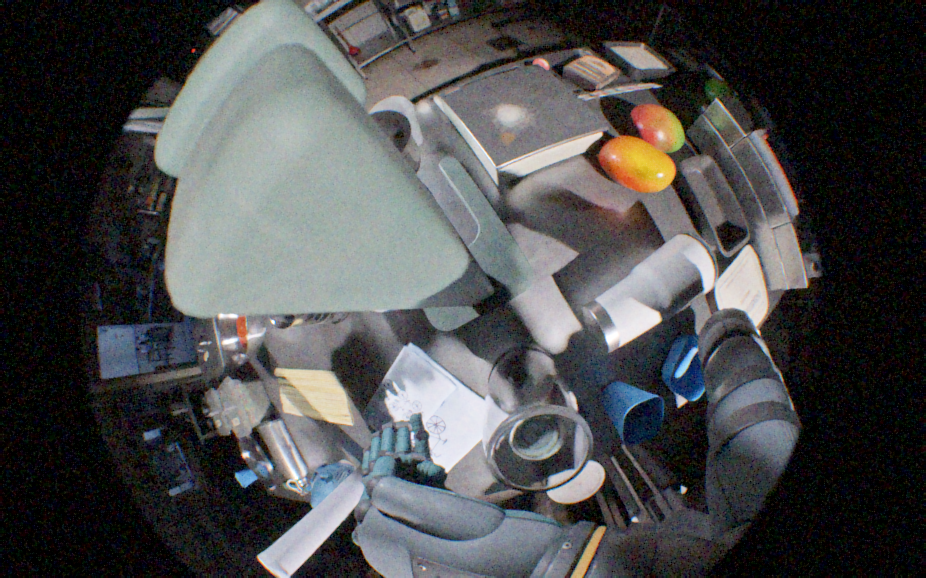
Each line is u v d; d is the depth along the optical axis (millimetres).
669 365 237
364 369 391
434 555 56
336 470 351
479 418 329
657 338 268
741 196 161
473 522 63
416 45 1328
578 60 247
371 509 80
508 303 330
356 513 80
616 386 265
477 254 318
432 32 1287
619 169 232
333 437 418
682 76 174
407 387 354
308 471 453
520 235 324
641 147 195
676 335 257
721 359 84
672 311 198
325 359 415
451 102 277
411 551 59
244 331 461
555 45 1007
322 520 208
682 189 233
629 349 282
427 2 978
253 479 487
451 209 350
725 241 215
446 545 58
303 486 404
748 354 61
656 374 267
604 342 239
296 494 484
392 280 61
